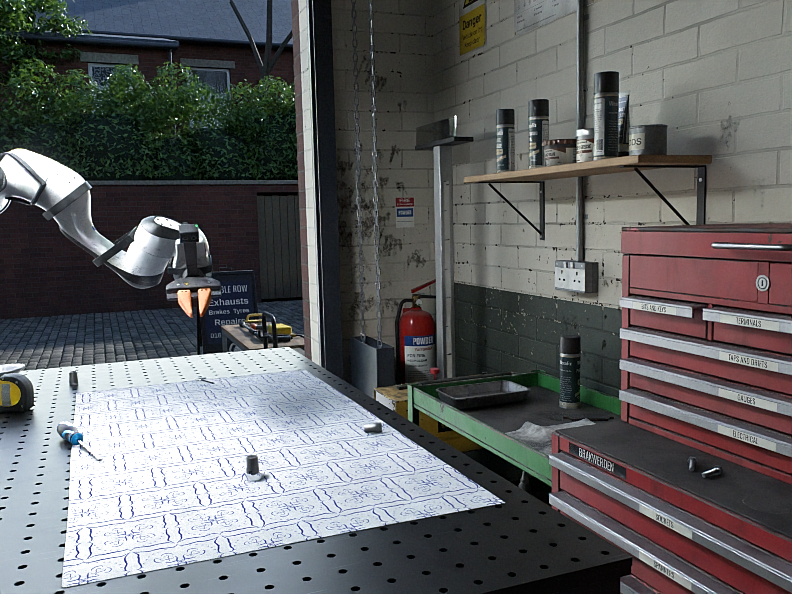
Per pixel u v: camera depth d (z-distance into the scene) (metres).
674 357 1.323
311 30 2.767
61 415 1.854
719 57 1.644
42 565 1.041
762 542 0.978
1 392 1.880
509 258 2.532
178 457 1.497
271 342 4.650
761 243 1.133
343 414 1.793
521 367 2.504
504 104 2.501
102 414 1.850
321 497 1.263
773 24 1.512
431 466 1.405
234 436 1.632
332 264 2.821
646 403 1.359
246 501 1.253
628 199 1.950
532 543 1.070
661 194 1.668
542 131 2.081
